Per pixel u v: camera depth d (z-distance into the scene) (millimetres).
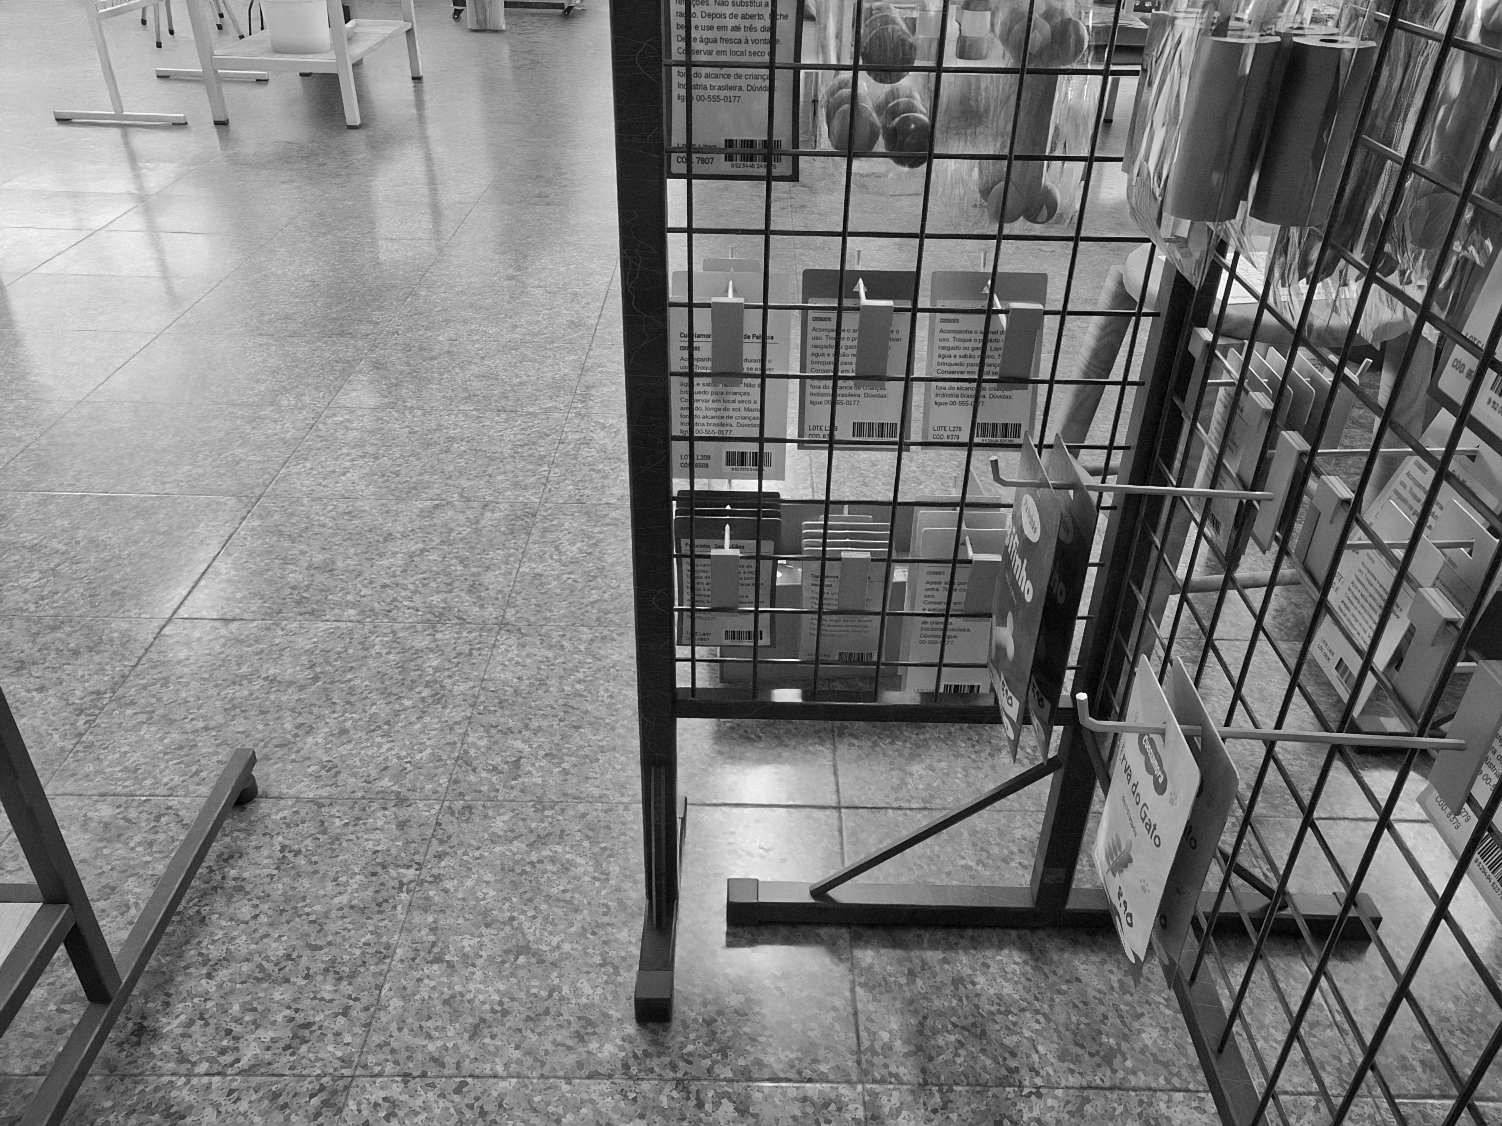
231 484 1774
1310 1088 964
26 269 2551
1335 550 563
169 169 3268
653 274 753
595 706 1351
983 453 1917
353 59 3705
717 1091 947
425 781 1241
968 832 1195
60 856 883
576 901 1108
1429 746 462
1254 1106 662
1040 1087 957
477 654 1429
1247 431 751
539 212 3017
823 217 3037
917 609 1001
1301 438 616
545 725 1321
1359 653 547
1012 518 673
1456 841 577
